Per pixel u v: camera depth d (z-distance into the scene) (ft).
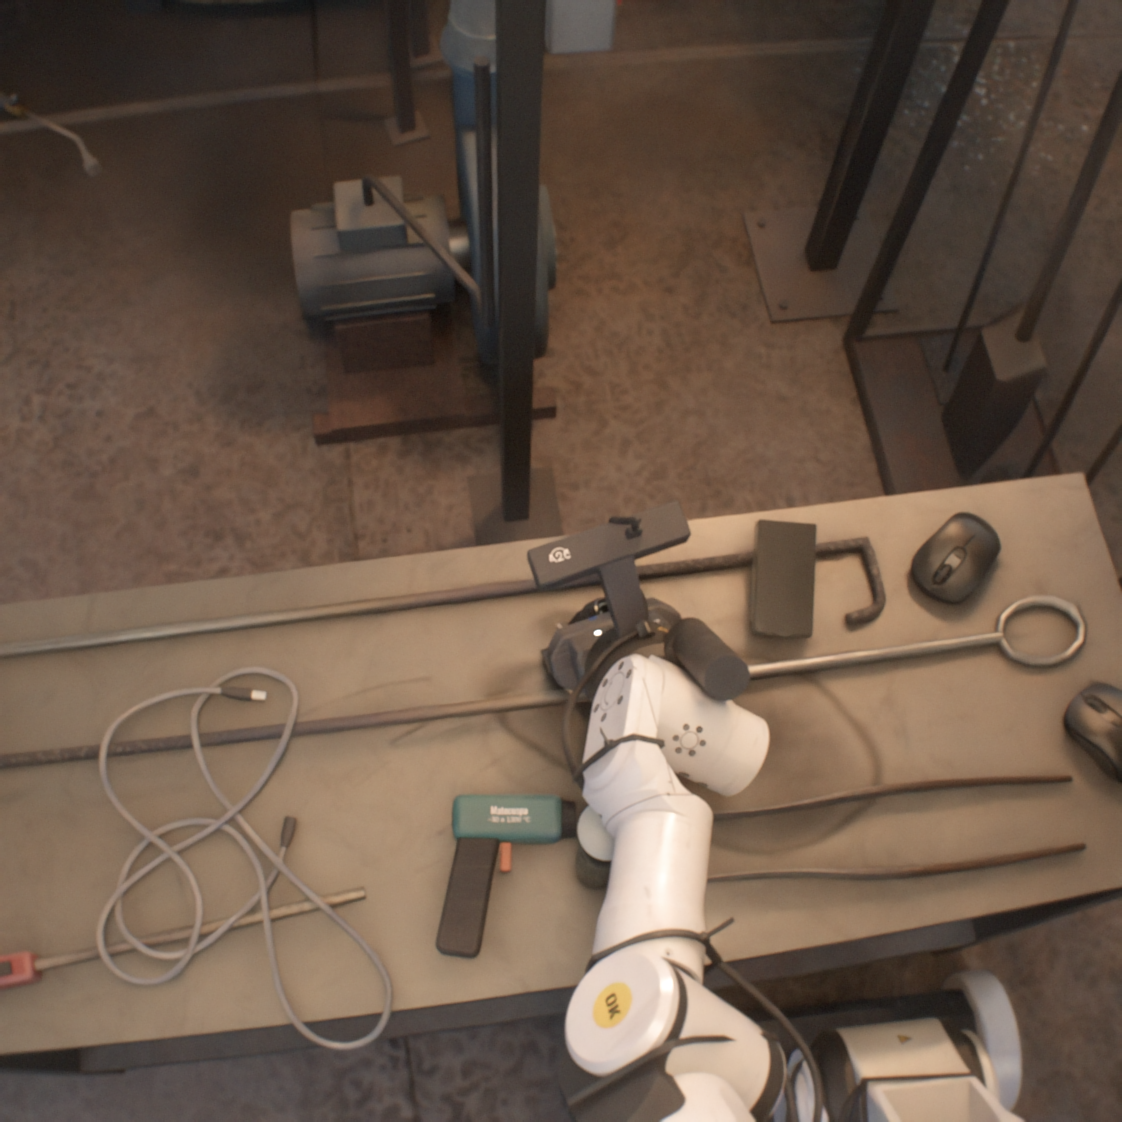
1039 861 3.725
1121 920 6.034
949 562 3.996
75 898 3.577
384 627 3.945
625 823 2.820
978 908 3.665
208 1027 3.454
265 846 3.635
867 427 7.045
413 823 3.710
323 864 3.652
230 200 7.528
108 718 3.794
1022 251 7.608
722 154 7.797
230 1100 5.571
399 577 4.012
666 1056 2.269
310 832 3.687
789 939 3.615
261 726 3.719
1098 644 4.009
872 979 5.896
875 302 6.816
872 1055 3.803
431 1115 5.588
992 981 5.399
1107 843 3.752
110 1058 5.018
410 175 7.642
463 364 7.129
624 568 3.220
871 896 3.671
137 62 7.955
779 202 7.667
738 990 5.860
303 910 3.528
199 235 7.420
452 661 3.910
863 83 6.134
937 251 7.575
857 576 4.071
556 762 3.799
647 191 7.658
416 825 3.708
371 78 7.945
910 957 5.942
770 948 3.604
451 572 4.025
